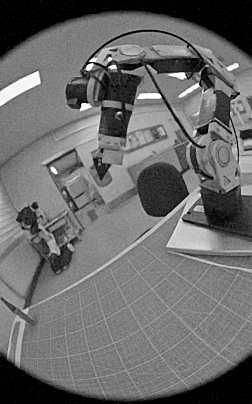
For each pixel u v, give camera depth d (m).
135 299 0.155
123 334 0.101
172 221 0.306
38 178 2.476
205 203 0.201
